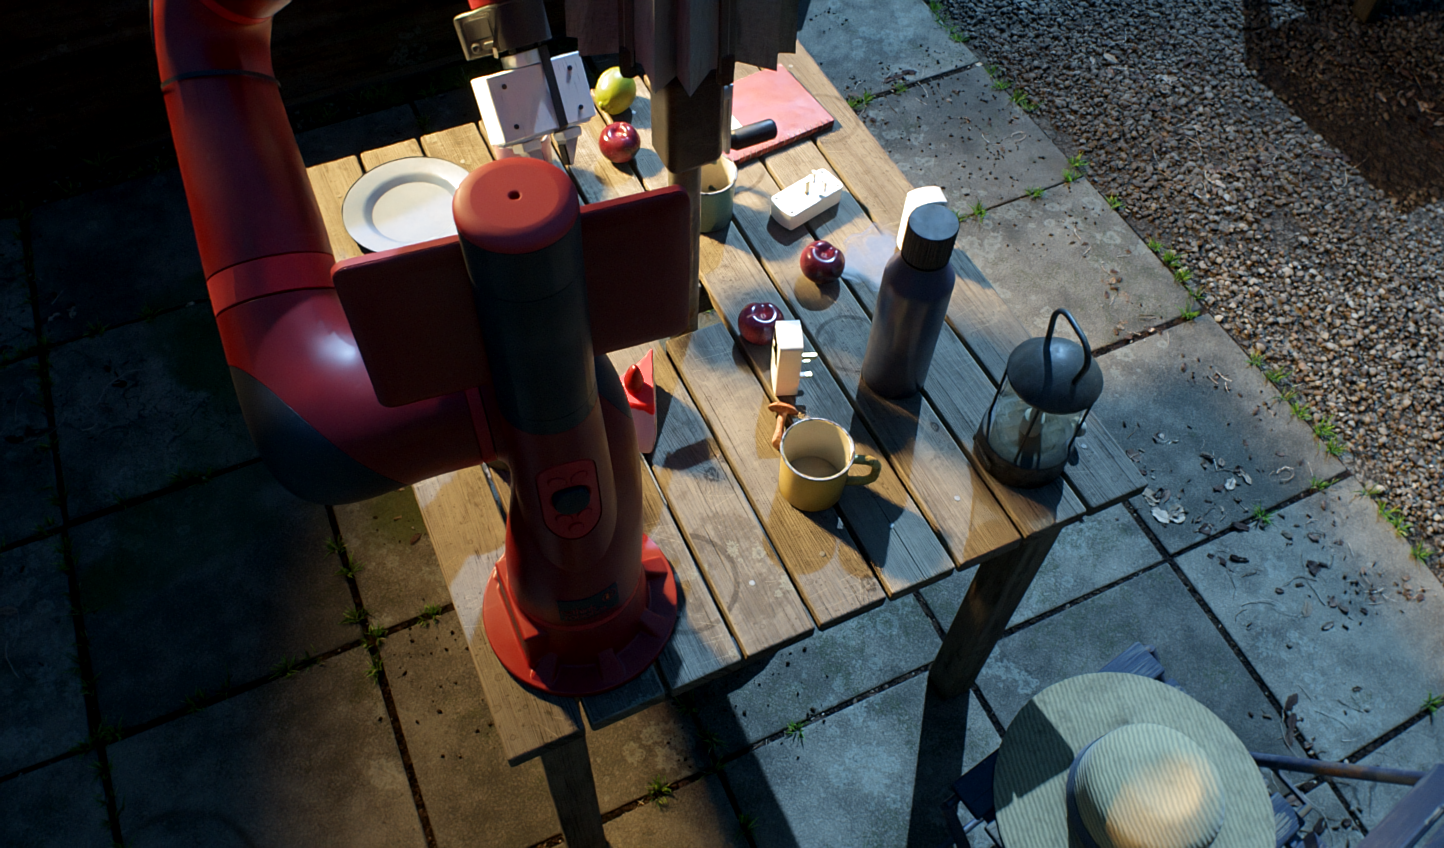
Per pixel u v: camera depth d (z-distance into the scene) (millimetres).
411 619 1997
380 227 1534
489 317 774
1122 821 1272
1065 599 2026
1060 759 1394
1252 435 2237
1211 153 2717
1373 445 2231
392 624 1988
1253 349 2373
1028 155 2700
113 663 1938
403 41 2760
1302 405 2289
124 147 2670
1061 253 2516
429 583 2033
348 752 1854
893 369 1331
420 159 1594
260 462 2178
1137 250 2523
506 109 1313
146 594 2015
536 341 782
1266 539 2100
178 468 2154
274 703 1902
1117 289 2452
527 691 1162
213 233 929
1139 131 2759
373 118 2751
